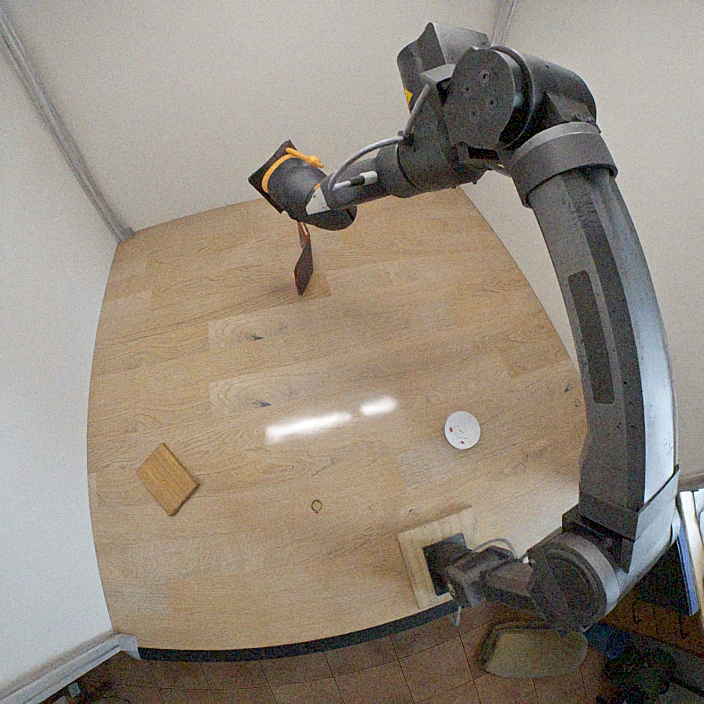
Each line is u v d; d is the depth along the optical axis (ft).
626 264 0.310
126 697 2.143
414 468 1.737
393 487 1.681
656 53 0.636
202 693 2.501
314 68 1.733
